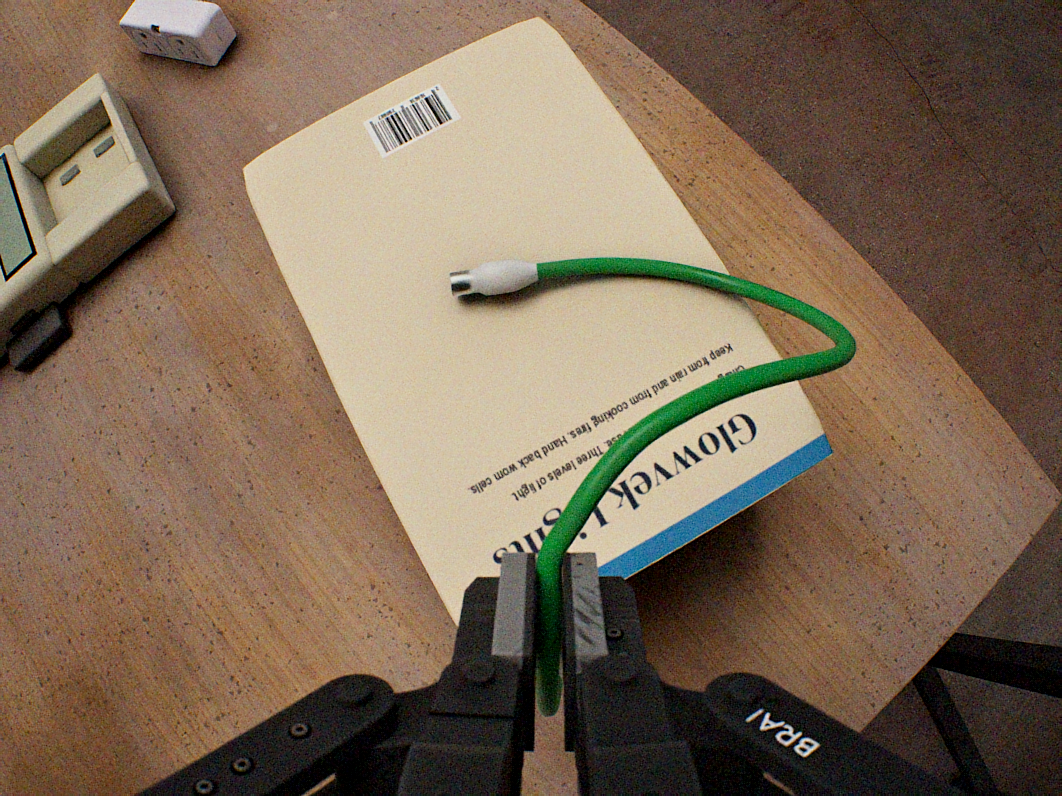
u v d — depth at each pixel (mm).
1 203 352
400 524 347
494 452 223
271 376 365
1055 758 1060
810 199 1290
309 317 236
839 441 345
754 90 1342
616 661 111
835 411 348
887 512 337
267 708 331
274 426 359
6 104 417
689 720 107
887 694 320
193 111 401
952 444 342
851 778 86
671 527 217
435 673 332
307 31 408
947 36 1361
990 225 1268
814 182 1296
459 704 104
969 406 345
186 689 334
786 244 366
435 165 243
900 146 1307
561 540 142
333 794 108
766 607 332
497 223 238
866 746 91
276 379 364
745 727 98
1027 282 1243
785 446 220
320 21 409
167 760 327
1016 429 1189
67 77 417
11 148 364
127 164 383
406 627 337
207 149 395
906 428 345
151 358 370
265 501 352
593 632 123
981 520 334
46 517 355
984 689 1099
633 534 217
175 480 356
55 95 414
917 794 81
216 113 400
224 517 351
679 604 334
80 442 363
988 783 941
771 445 220
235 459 357
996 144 1303
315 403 361
